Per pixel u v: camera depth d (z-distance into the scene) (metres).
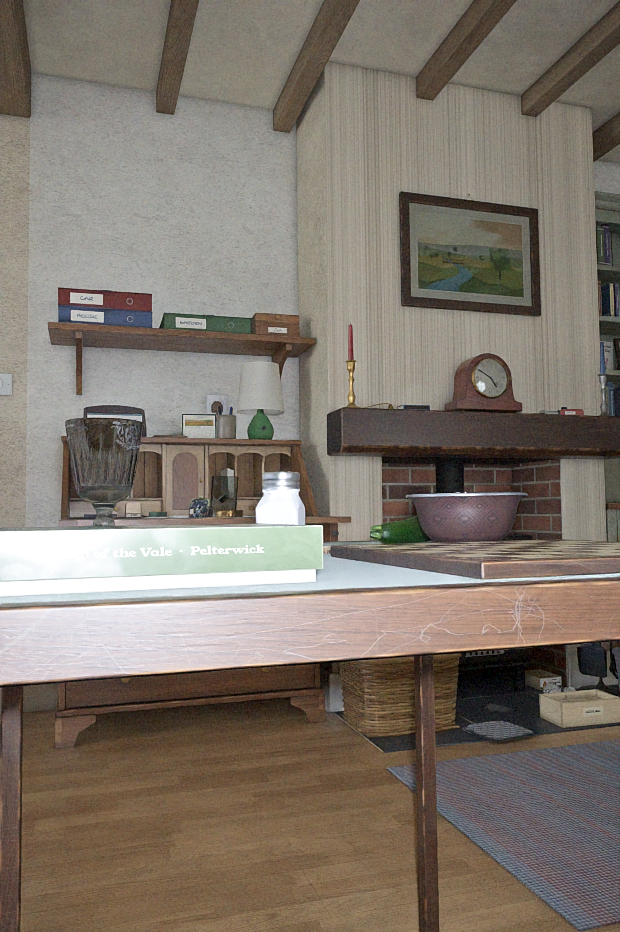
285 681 2.681
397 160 3.058
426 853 1.277
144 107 3.183
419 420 2.817
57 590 0.492
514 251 3.187
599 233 3.582
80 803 1.962
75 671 0.426
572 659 3.140
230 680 2.622
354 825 1.805
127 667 0.435
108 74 3.070
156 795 2.012
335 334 2.930
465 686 3.201
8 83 2.788
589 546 0.768
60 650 0.424
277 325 3.072
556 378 3.223
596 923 1.356
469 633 0.502
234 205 3.275
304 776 2.144
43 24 2.753
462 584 0.517
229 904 1.446
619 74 3.112
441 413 2.847
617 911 1.396
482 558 0.594
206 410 3.166
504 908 1.420
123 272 3.114
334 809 1.903
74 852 1.677
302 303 3.261
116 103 3.148
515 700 2.955
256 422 3.044
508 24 2.783
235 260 3.261
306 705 2.685
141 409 3.010
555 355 3.229
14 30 2.484
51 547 0.488
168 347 3.078
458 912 1.408
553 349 3.228
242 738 2.513
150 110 3.190
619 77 3.133
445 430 2.847
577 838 1.708
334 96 2.992
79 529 0.504
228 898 1.469
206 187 3.243
